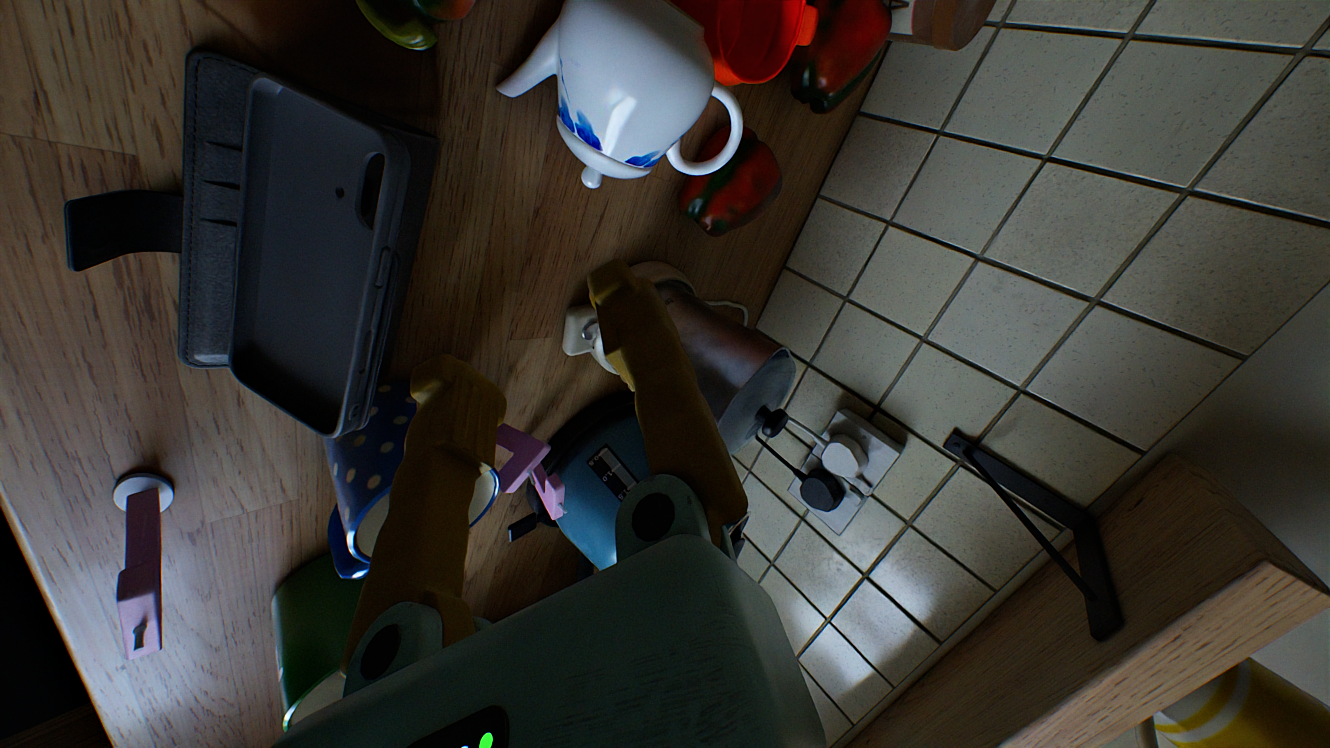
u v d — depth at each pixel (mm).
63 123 148
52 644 334
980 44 418
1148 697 237
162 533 236
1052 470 409
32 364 172
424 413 140
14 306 161
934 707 416
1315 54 297
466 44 214
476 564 460
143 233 169
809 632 604
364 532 243
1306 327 311
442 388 140
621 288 136
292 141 175
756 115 388
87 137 152
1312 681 323
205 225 180
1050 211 394
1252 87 314
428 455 123
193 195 174
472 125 234
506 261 293
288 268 192
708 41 250
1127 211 361
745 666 52
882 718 524
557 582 627
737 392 289
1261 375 327
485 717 56
